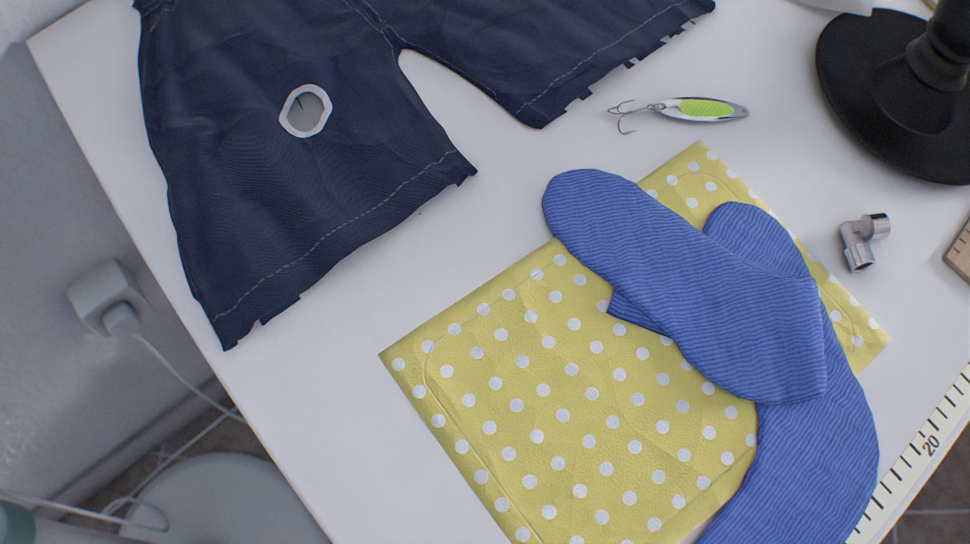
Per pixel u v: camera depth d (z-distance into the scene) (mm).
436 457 344
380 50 455
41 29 499
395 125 429
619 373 360
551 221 399
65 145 597
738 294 370
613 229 394
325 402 357
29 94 532
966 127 439
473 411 351
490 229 403
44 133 571
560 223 398
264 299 374
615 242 390
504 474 337
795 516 323
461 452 342
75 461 990
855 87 453
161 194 415
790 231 398
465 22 468
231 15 473
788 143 432
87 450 993
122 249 752
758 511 325
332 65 451
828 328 367
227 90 439
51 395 837
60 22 490
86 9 496
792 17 486
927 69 408
